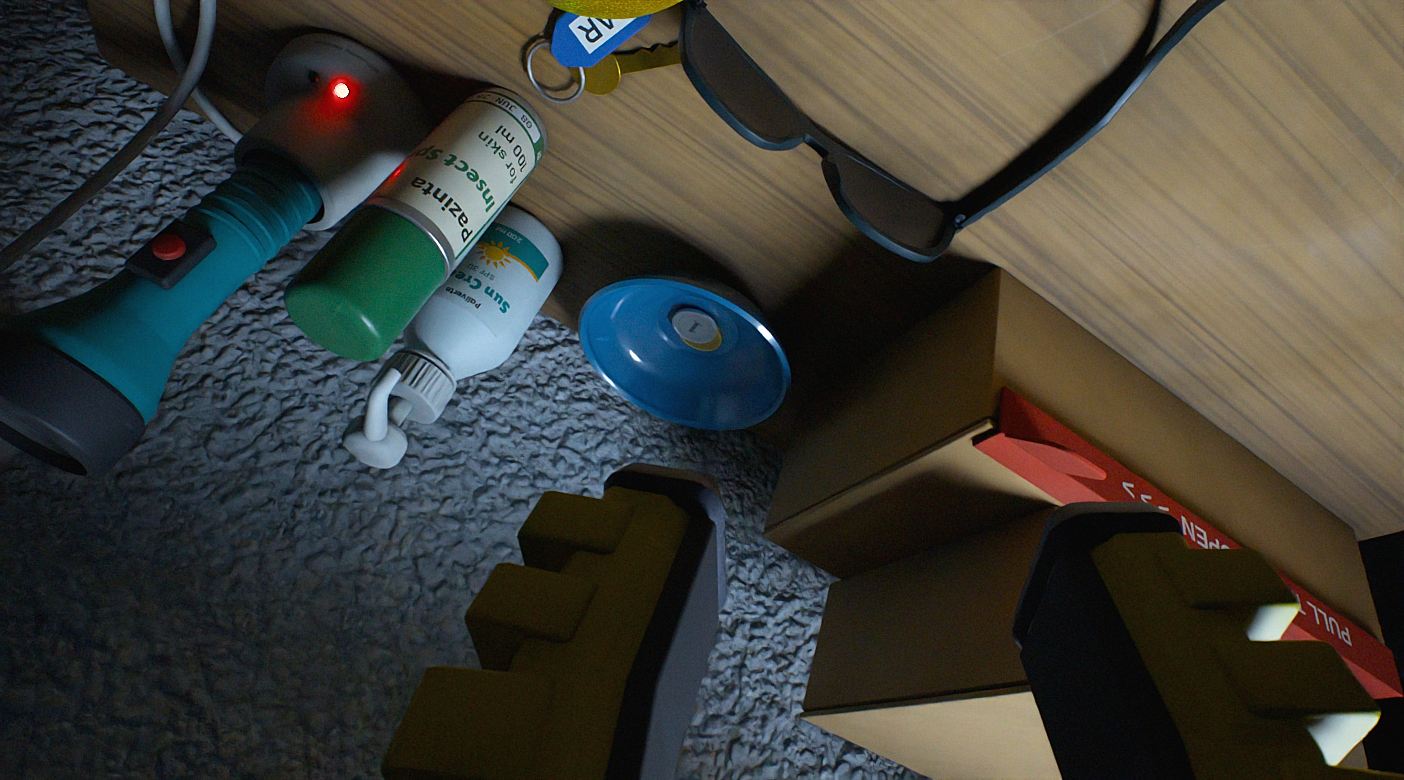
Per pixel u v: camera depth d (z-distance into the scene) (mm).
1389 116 219
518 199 369
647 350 412
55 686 269
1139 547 68
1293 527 332
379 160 334
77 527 296
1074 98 247
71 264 342
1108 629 63
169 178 386
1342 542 351
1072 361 303
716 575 80
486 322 336
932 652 294
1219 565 65
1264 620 63
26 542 285
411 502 366
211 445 335
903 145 281
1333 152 232
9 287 325
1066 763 68
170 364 264
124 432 241
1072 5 225
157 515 312
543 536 72
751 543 448
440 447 386
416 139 336
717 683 395
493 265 346
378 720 315
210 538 317
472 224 287
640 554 70
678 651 66
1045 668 73
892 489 306
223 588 311
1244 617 62
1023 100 253
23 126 361
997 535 298
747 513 457
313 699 308
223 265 279
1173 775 51
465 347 334
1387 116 219
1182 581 64
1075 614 67
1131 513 71
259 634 309
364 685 319
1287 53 215
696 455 460
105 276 347
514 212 368
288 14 321
